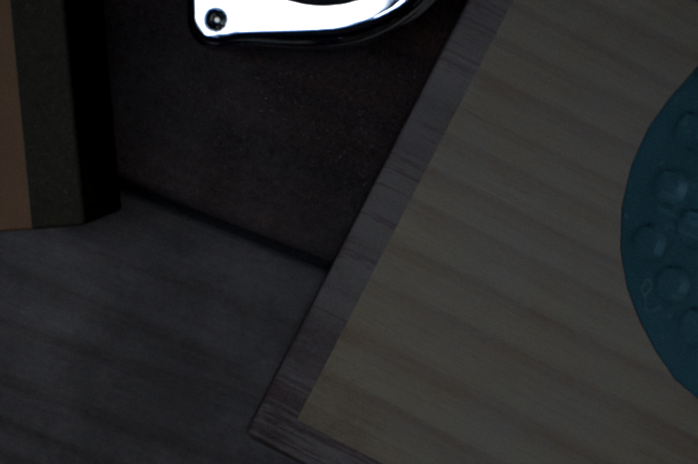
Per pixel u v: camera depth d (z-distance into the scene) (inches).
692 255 5.62
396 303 19.89
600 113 19.57
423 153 19.75
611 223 19.66
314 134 20.40
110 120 20.36
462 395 19.93
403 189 19.80
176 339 20.70
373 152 20.37
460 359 19.90
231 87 20.42
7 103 18.60
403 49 20.25
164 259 20.63
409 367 19.94
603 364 19.80
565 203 19.68
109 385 20.80
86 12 19.52
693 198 5.64
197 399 20.75
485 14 19.58
